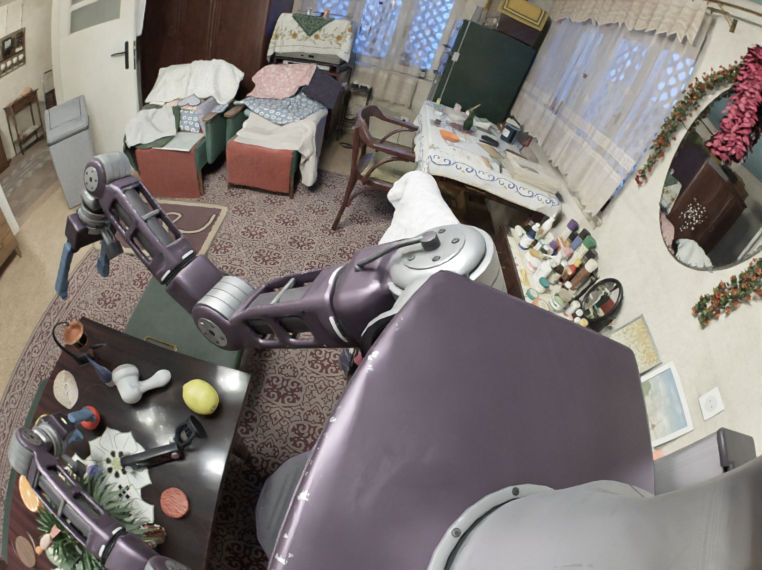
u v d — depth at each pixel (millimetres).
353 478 89
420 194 889
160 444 535
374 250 308
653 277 931
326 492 84
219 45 1916
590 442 116
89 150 1388
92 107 1399
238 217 1887
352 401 107
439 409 112
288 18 1768
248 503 947
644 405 139
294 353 1414
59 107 1022
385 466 94
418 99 2845
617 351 162
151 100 1567
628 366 156
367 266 291
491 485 97
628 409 134
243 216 1904
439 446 103
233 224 1836
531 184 1477
